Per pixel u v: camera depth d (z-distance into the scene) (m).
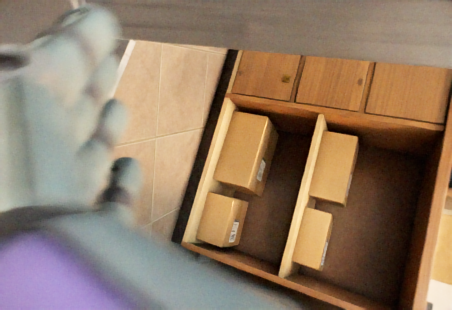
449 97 1.137
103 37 0.078
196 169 1.436
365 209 1.446
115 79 0.107
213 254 1.275
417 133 1.187
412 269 1.144
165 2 0.443
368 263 1.391
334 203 1.364
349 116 1.223
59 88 0.060
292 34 0.394
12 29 0.440
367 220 1.432
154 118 1.147
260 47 0.423
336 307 1.360
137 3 0.464
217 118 1.462
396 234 1.381
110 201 0.119
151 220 1.249
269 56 1.399
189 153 1.397
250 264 1.267
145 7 0.462
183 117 1.306
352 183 1.490
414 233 1.281
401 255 1.356
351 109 1.224
